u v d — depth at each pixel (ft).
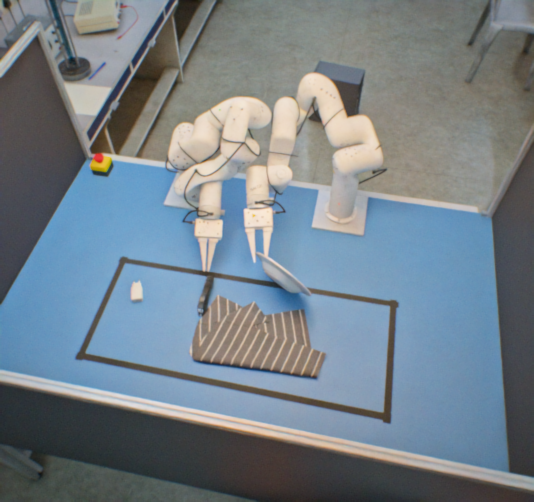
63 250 6.251
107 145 8.983
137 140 10.391
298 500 4.188
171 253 6.216
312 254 6.196
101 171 6.904
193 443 3.379
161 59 11.731
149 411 3.051
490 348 5.454
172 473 4.345
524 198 5.470
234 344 5.461
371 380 5.251
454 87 11.995
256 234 6.382
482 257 6.156
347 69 10.489
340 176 5.825
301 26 13.570
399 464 2.865
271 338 5.503
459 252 6.202
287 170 5.610
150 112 10.909
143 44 9.281
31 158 5.933
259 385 5.226
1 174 5.457
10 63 5.220
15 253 5.922
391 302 5.793
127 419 3.228
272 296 5.849
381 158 5.769
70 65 8.291
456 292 5.868
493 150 10.730
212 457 3.588
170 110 11.555
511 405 4.924
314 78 5.798
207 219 5.816
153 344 5.502
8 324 5.655
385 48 12.950
